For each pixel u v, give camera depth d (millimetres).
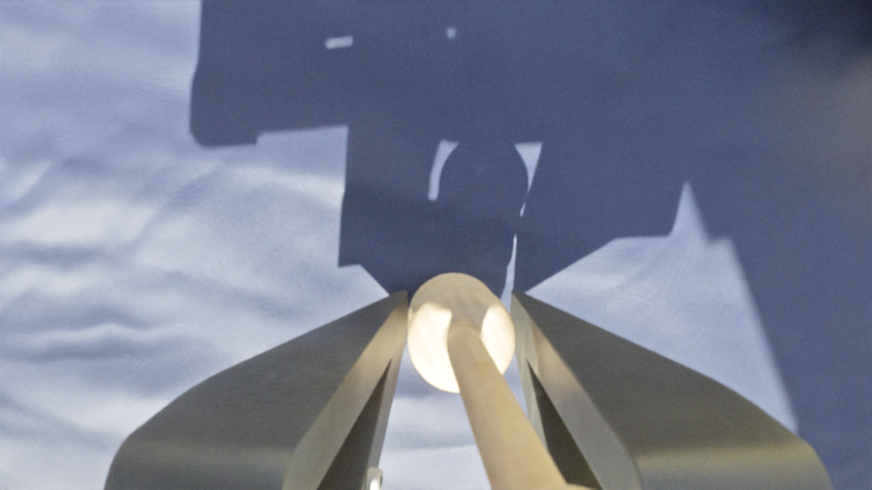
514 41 149
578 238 152
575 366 97
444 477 154
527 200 151
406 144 150
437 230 151
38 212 148
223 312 150
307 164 149
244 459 72
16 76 146
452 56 149
